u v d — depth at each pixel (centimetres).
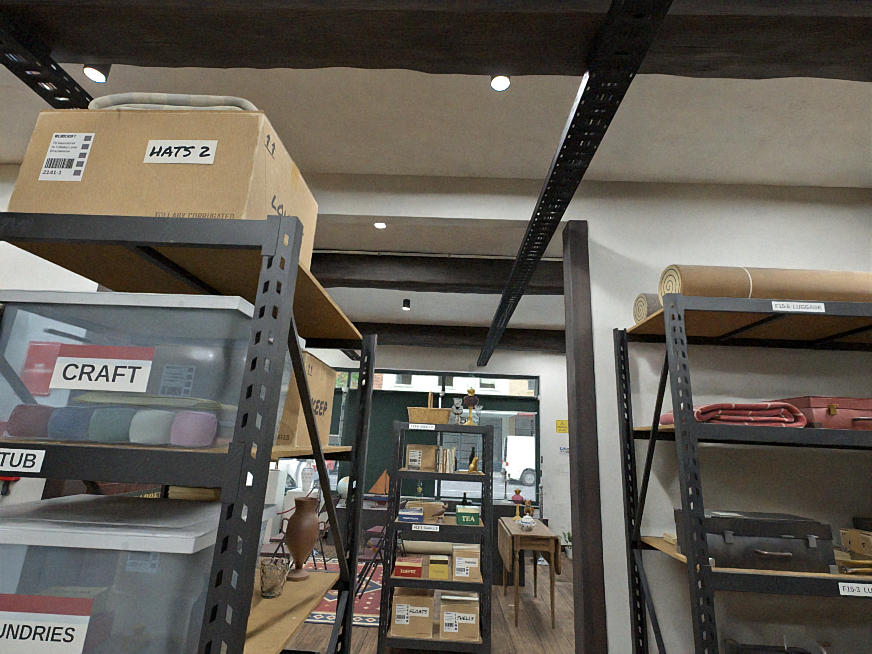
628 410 215.6
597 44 134.7
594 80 144.0
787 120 202.4
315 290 120.3
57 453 73.9
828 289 176.2
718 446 214.1
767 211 246.9
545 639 337.0
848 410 163.8
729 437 156.0
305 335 175.7
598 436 216.7
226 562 68.7
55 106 167.9
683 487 153.3
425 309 522.6
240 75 192.1
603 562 201.8
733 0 129.5
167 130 96.2
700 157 230.6
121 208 91.4
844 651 190.4
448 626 305.3
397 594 312.1
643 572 188.5
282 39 143.0
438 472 329.2
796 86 183.6
